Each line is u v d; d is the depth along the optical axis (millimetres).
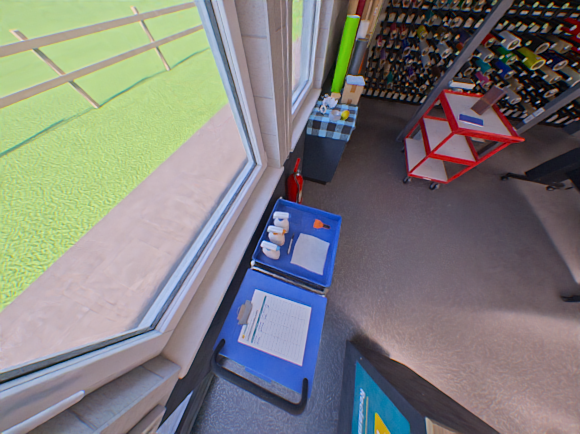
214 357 554
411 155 2219
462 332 1343
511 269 1616
